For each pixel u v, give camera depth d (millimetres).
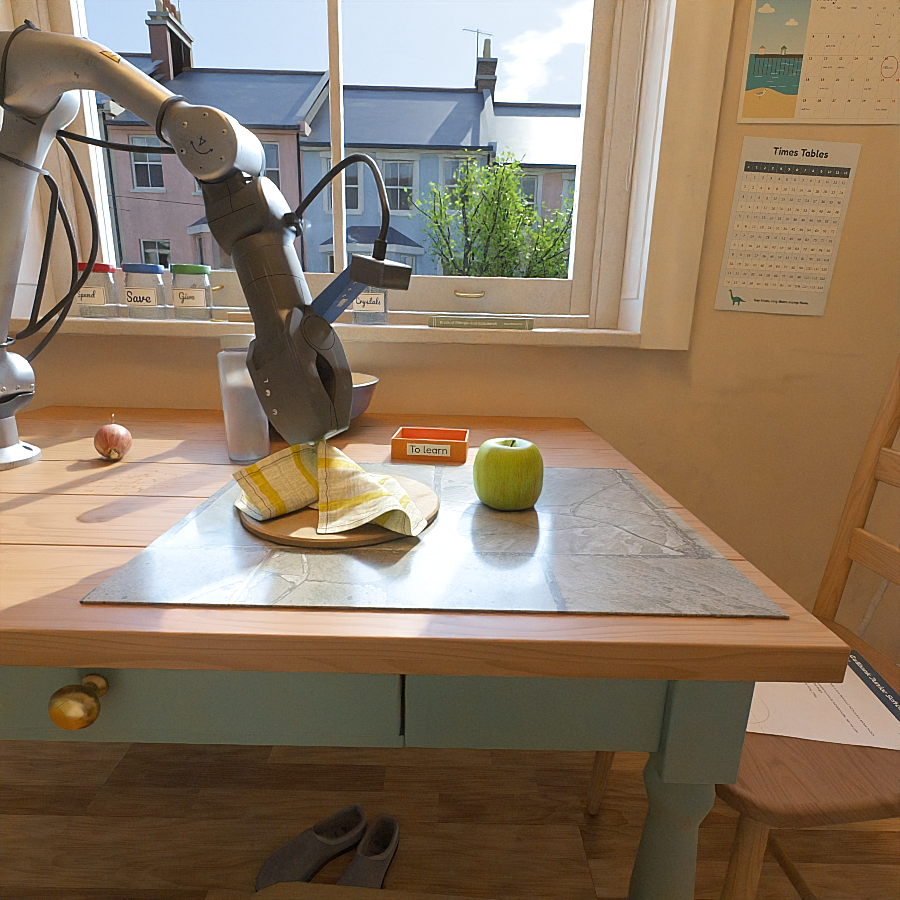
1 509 537
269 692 405
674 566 445
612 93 1042
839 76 923
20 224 607
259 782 1105
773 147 951
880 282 1009
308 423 532
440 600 384
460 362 1046
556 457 777
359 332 1003
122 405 1068
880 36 909
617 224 1101
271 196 548
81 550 454
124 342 1037
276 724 413
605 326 1151
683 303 993
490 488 545
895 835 1024
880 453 869
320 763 1154
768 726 687
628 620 370
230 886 907
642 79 1036
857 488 896
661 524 533
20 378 690
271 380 543
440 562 442
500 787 1107
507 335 1004
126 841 978
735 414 1071
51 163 1073
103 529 496
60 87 551
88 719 376
